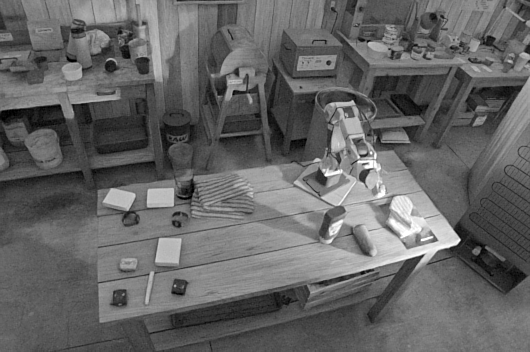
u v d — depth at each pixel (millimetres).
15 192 2410
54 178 2543
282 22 2691
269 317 1765
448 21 3102
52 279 1994
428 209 1539
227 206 1410
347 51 2800
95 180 2573
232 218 1394
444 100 3638
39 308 1863
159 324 1678
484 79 2765
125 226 1319
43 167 2315
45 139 2369
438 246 1403
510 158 1848
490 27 3288
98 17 2269
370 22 2799
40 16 2149
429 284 2233
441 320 2059
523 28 3418
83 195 2462
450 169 3083
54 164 2338
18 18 2116
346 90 2547
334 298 1833
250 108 2544
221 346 1846
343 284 1733
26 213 2297
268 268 1260
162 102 2887
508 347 1963
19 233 2182
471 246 2451
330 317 2023
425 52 2754
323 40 2497
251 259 1279
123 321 1087
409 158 3125
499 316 2104
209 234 1336
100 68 2058
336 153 1454
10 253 2074
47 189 2463
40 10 2125
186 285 1176
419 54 2576
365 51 2611
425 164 3092
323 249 1339
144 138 2491
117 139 2606
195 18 2478
